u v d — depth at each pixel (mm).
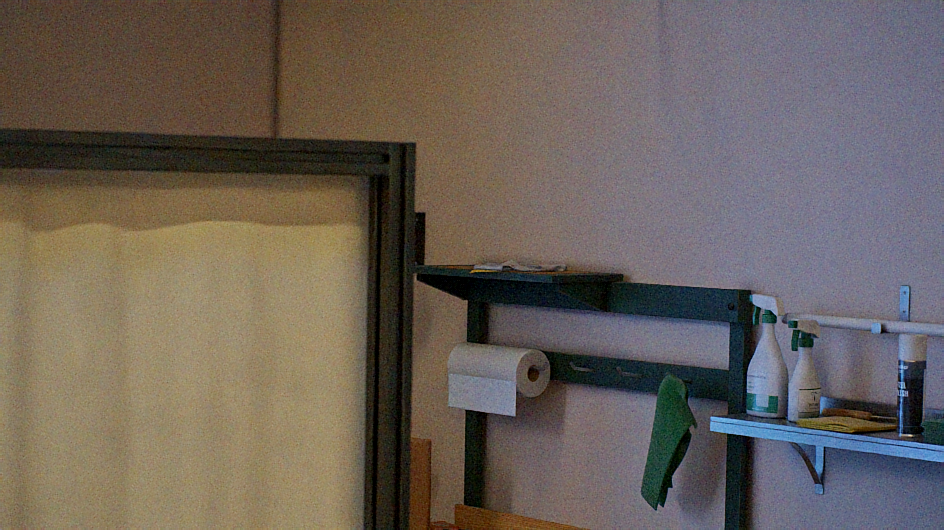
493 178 5415
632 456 5049
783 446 4693
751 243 4757
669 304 4866
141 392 2235
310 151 2298
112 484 2208
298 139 2285
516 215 5350
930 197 4382
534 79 5294
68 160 2088
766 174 4721
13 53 5533
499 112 5394
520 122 5335
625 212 5057
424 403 5635
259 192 2322
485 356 5192
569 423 5213
